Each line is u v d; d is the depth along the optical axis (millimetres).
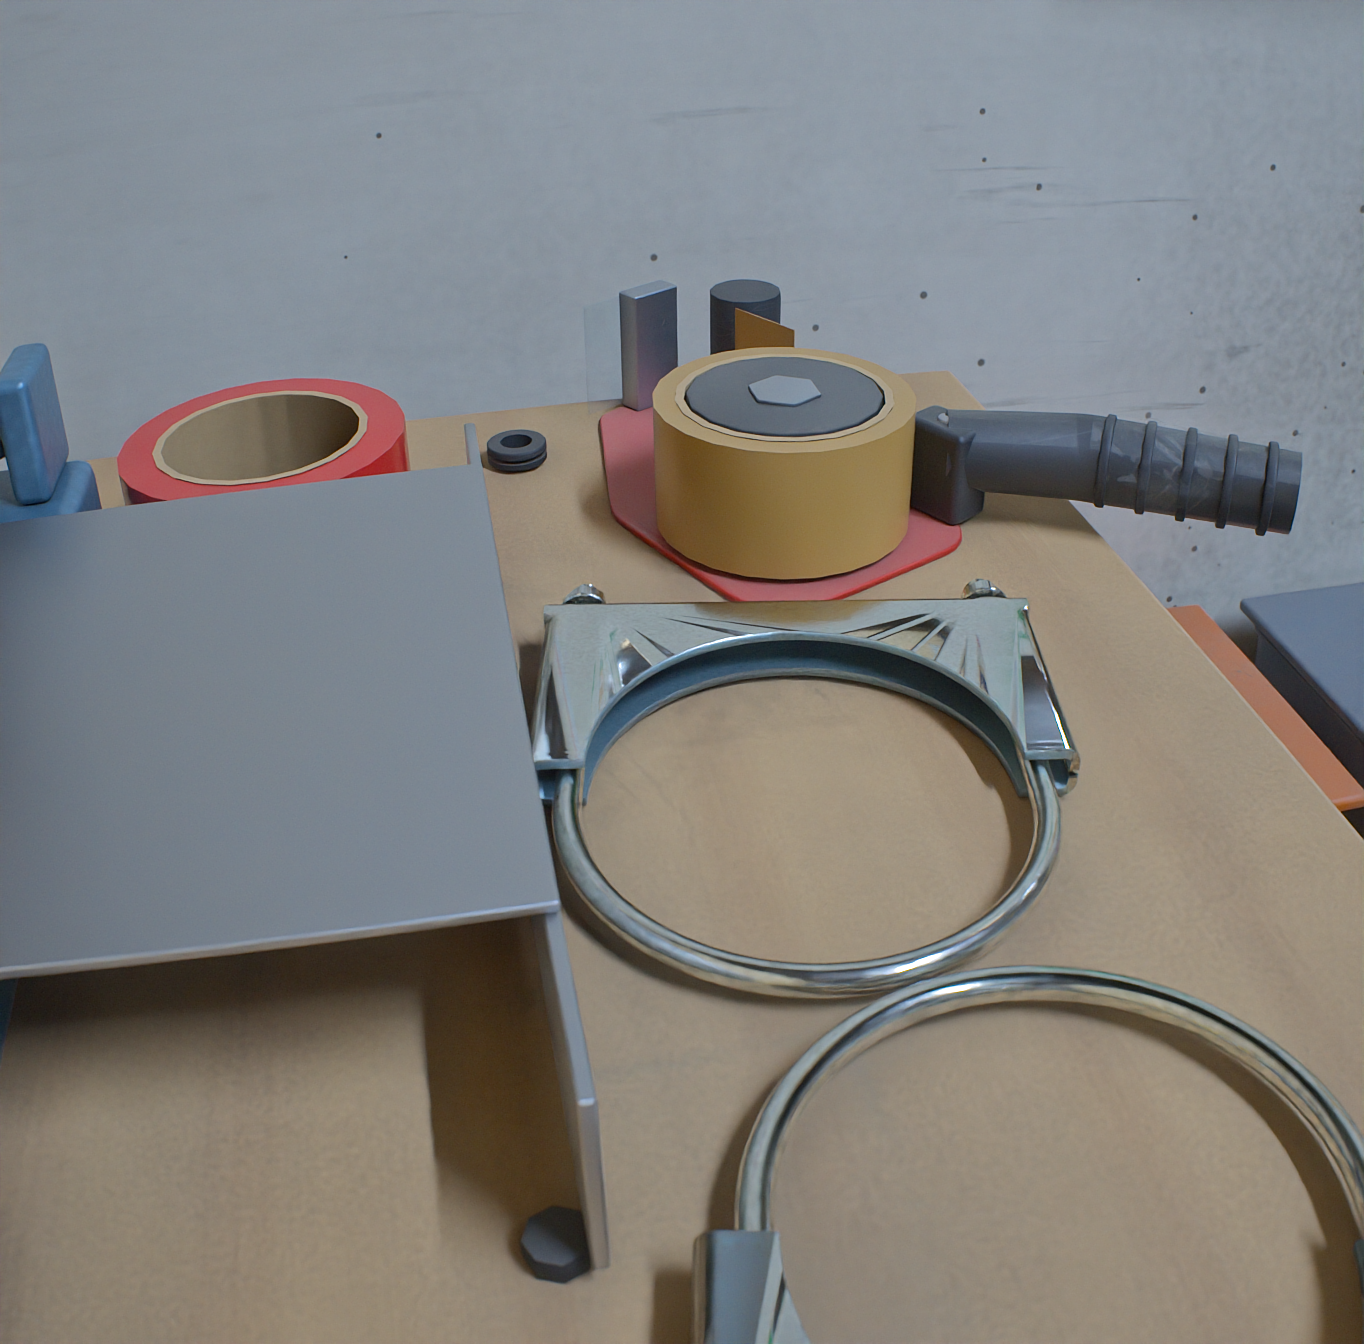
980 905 379
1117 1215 294
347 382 558
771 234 1057
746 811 414
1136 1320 271
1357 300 1188
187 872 299
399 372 1052
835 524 505
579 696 431
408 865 301
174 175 941
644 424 634
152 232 958
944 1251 289
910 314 1113
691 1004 351
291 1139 314
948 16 995
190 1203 298
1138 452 523
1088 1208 296
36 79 884
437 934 372
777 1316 257
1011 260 1106
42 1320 269
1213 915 372
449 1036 342
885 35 994
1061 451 530
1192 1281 278
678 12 958
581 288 1049
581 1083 256
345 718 347
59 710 350
